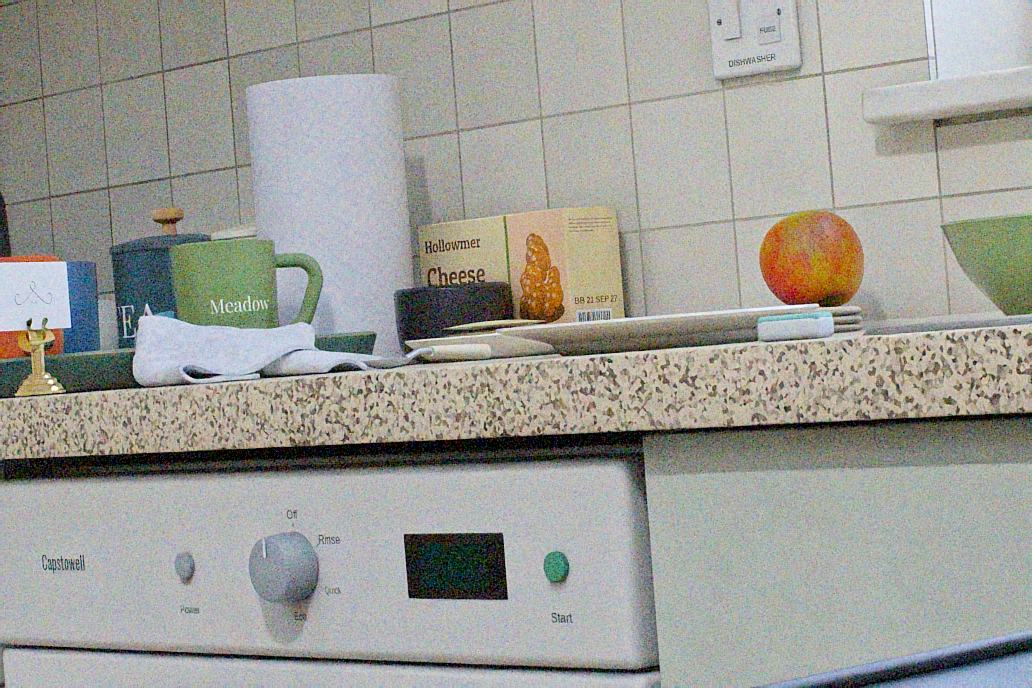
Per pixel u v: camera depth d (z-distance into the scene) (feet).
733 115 7.207
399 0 8.076
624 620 4.846
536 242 7.330
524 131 7.747
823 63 6.987
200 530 5.668
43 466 6.383
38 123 9.376
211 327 6.731
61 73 9.268
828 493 4.530
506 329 5.554
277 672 5.542
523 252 7.365
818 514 4.547
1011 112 6.628
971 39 6.876
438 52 7.973
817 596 4.558
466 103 7.904
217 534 5.630
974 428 4.316
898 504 4.429
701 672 4.747
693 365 4.632
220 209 8.709
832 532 4.528
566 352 5.593
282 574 5.378
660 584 4.803
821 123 7.004
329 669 5.432
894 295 6.873
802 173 7.057
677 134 7.348
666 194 7.388
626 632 4.845
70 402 5.877
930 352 4.285
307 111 7.429
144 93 8.952
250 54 8.565
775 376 4.509
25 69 9.414
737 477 4.666
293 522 5.459
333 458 5.670
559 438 5.651
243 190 8.624
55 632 6.053
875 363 4.363
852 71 6.924
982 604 4.323
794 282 6.578
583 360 4.810
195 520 5.678
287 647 5.495
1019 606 4.273
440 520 5.161
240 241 7.054
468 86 7.894
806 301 6.601
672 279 7.390
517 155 7.772
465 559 5.114
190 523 5.690
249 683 5.607
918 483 4.399
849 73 6.931
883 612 4.462
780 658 4.621
